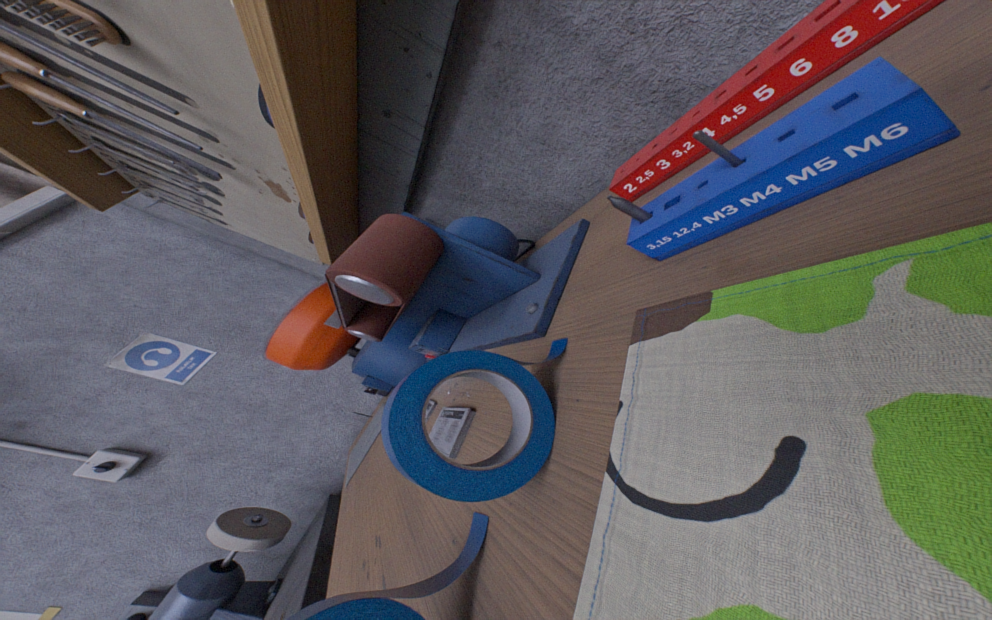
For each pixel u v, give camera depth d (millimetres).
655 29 235
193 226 1010
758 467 87
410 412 144
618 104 293
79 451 779
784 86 173
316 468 963
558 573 120
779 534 76
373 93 324
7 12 343
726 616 75
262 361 1005
